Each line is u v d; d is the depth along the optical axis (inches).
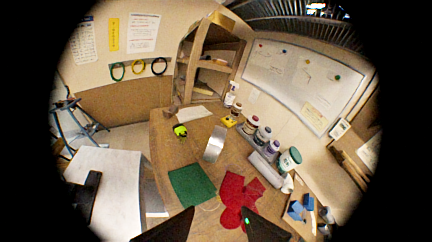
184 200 6.06
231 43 23.17
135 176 5.58
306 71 8.38
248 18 9.41
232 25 12.87
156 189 15.54
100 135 19.22
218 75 35.36
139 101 38.81
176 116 18.73
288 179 8.49
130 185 4.23
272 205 6.20
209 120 20.95
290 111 14.64
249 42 18.12
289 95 13.89
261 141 16.57
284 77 13.73
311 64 6.72
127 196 2.94
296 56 8.94
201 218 4.69
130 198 3.00
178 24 21.44
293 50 8.83
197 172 10.18
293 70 11.07
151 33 17.67
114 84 20.00
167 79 43.37
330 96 5.00
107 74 13.82
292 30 5.85
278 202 6.43
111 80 17.46
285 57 11.40
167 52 31.54
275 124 18.82
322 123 7.26
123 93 27.43
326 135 6.41
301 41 6.15
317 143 8.29
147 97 41.55
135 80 29.36
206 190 8.15
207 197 7.28
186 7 14.46
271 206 6.08
